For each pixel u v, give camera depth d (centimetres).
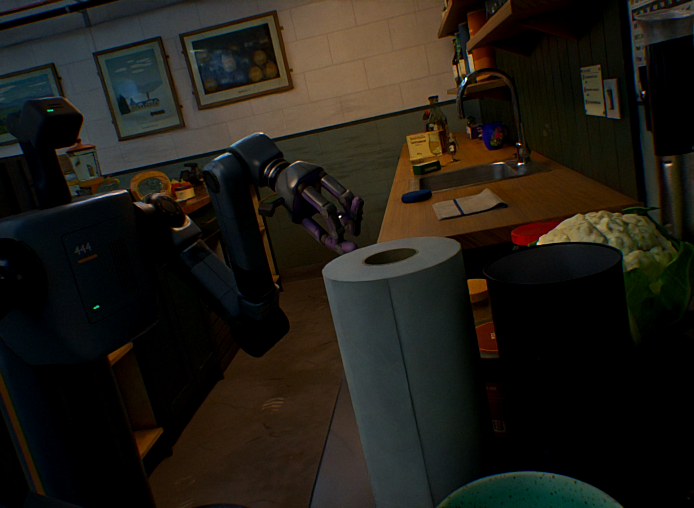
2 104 471.1
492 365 55.4
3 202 121.3
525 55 218.0
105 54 451.6
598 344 42.1
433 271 42.3
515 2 129.4
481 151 283.1
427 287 42.3
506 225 133.9
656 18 83.3
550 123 201.9
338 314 45.3
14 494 108.1
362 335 43.8
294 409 268.9
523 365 44.4
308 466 222.7
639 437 45.6
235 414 276.7
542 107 210.3
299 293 447.0
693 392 60.0
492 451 48.0
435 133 302.1
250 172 108.7
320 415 258.4
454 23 333.1
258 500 209.1
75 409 131.0
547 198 152.0
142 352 242.8
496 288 44.4
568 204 140.8
